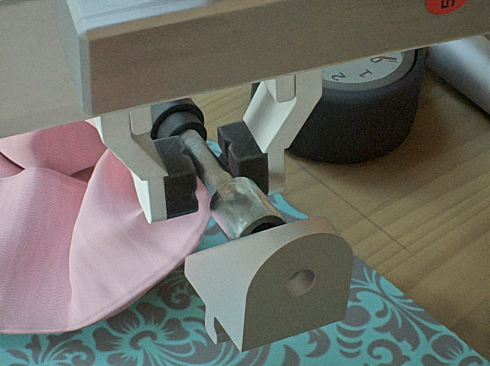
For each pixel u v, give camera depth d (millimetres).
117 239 425
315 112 479
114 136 334
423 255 463
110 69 237
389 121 486
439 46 526
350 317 436
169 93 248
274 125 353
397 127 493
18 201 448
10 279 431
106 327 426
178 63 241
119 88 242
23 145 454
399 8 249
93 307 416
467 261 462
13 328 415
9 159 477
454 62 520
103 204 433
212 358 419
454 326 438
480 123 522
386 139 493
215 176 355
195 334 426
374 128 485
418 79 487
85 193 440
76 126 467
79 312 418
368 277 450
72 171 470
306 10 241
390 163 499
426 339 430
